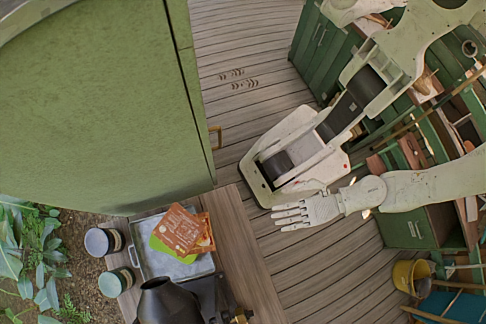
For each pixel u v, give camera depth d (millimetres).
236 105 1707
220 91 1769
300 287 1116
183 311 334
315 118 982
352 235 1246
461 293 577
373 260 1147
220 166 1491
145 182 532
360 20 970
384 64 478
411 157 995
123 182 474
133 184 513
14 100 143
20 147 204
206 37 2085
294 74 1858
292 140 1035
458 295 587
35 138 206
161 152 396
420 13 306
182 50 196
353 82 592
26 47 110
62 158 275
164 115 287
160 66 202
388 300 981
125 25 144
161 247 604
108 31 141
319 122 968
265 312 544
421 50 357
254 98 1737
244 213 698
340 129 851
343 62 1190
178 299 354
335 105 807
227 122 1640
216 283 530
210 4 2399
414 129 1204
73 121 217
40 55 124
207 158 533
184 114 304
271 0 2467
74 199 464
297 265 1185
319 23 1210
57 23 111
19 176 260
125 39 156
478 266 503
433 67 801
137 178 482
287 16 2292
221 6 2372
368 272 1111
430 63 813
